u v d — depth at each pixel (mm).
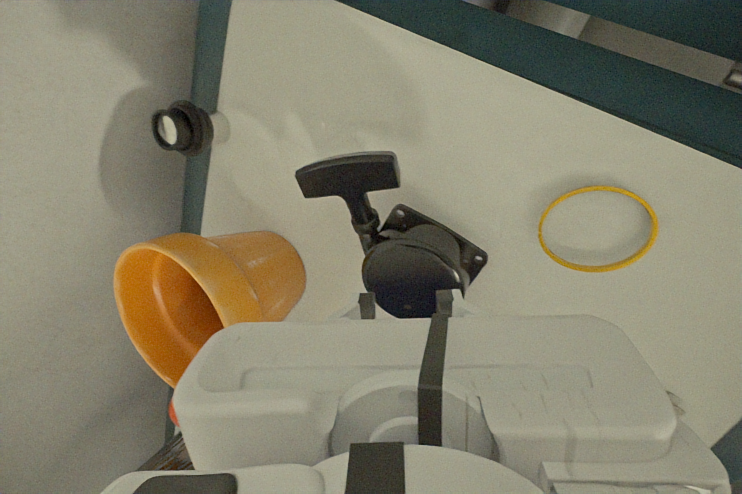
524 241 288
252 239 352
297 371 167
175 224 538
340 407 140
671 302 258
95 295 478
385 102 298
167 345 360
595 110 242
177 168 493
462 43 293
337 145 329
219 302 270
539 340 169
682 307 256
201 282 268
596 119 243
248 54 337
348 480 86
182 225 470
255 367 168
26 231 370
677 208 240
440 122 285
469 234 305
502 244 296
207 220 435
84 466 624
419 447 93
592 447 126
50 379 480
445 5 309
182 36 412
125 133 409
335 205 351
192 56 434
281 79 331
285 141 352
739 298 241
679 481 121
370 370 163
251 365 169
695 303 252
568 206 267
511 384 149
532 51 285
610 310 278
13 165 334
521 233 287
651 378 143
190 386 149
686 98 259
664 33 261
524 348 165
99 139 388
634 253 255
